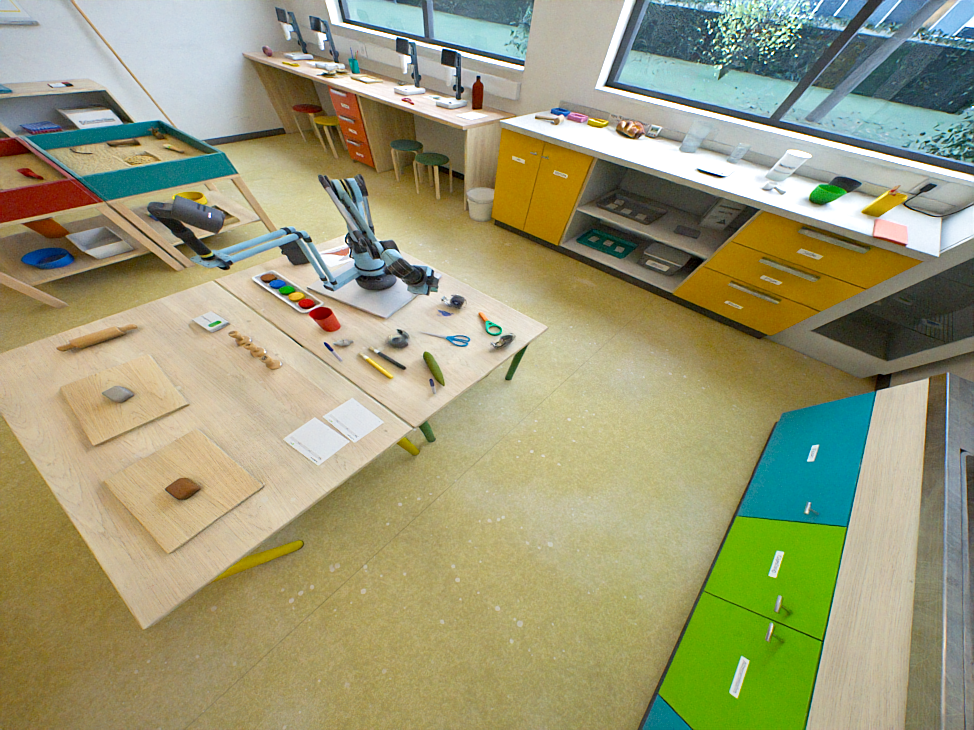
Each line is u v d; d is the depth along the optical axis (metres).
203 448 0.764
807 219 1.362
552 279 2.222
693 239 1.889
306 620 1.003
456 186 3.007
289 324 1.046
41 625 0.947
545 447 1.434
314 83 3.287
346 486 1.261
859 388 1.817
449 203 2.787
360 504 1.224
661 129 1.864
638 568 1.167
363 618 1.017
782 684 0.705
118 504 0.687
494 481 1.321
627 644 1.031
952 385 0.982
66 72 2.284
